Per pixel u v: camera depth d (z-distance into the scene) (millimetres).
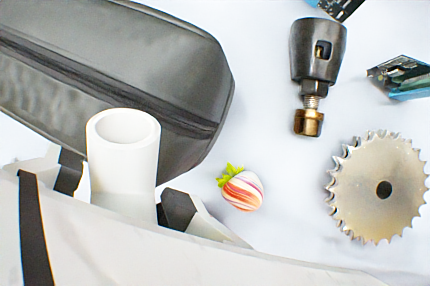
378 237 336
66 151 109
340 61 337
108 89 196
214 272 74
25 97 199
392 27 369
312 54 329
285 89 379
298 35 337
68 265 50
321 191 384
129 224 73
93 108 195
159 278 61
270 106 381
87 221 65
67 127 199
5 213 51
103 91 195
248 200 347
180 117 210
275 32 376
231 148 386
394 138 333
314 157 382
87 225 64
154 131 115
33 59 196
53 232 56
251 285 76
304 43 332
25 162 85
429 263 383
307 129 346
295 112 359
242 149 385
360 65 374
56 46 194
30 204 54
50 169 92
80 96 195
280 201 387
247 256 89
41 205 60
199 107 219
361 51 373
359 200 335
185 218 122
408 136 376
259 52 378
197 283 66
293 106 380
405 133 376
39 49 196
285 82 379
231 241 113
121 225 71
